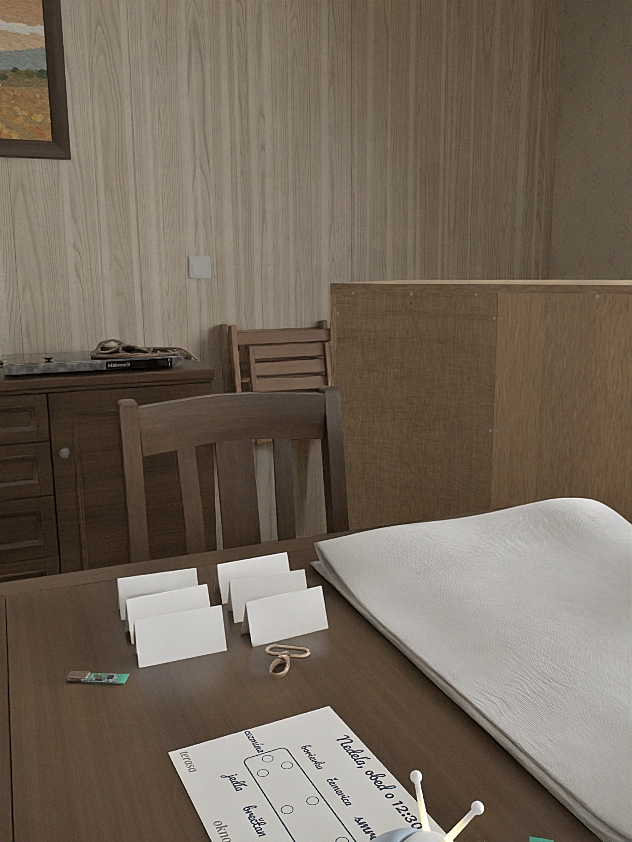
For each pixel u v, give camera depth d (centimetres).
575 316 141.3
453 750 62.6
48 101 245.3
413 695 70.7
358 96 286.3
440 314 156.7
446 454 161.1
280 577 88.0
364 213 295.4
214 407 135.8
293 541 110.5
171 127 262.9
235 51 266.6
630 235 289.1
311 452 304.5
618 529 106.9
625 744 61.1
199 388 238.9
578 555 99.8
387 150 294.4
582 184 310.3
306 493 306.8
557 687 69.2
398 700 69.9
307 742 63.8
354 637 81.8
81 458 229.6
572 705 66.5
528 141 317.7
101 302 264.2
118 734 65.2
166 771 60.3
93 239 259.6
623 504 141.9
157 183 264.4
